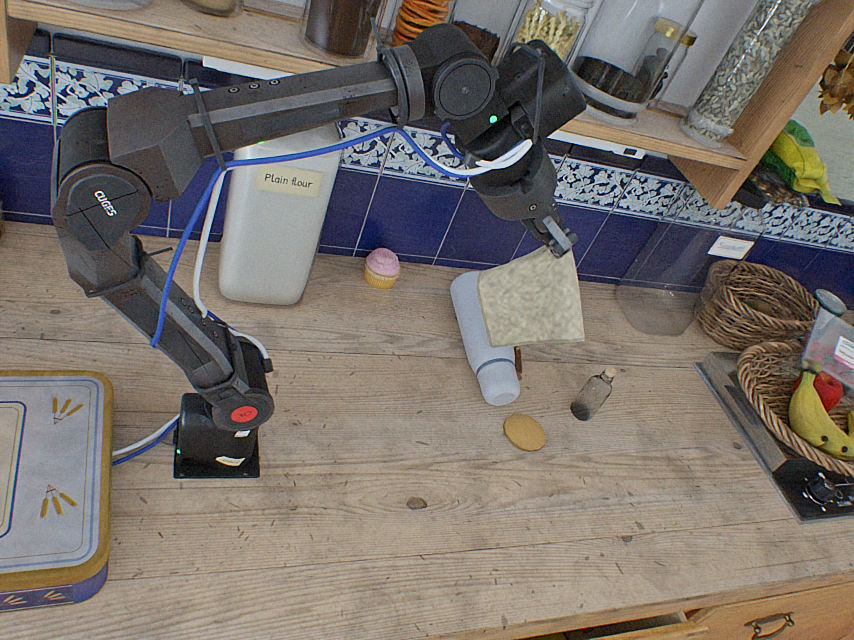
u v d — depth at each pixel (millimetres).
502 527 818
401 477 822
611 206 1184
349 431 847
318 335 953
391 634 674
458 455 878
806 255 1439
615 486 933
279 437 804
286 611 656
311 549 713
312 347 932
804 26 900
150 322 553
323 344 944
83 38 768
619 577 821
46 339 792
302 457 794
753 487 1031
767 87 953
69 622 582
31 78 785
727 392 1137
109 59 786
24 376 675
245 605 646
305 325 959
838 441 998
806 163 963
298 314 971
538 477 897
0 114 805
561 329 760
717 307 1280
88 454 638
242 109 454
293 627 646
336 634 656
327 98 468
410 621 691
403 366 966
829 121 1177
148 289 530
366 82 475
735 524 958
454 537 784
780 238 1373
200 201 479
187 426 684
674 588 836
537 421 976
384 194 1042
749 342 1289
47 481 605
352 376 918
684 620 928
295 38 733
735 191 1023
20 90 792
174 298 563
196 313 599
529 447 923
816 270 1490
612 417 1040
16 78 780
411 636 680
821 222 1368
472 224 1133
